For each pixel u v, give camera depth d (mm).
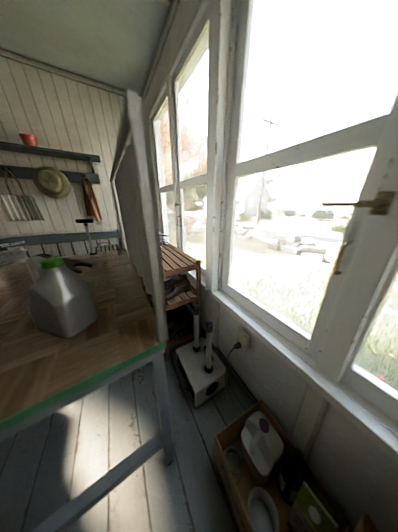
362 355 1851
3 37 1204
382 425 466
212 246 991
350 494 603
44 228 1703
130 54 1301
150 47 1244
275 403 844
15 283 921
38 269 516
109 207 1933
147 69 1435
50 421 941
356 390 536
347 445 577
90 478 752
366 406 506
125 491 718
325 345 563
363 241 431
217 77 717
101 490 593
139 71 1456
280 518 655
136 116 312
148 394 1043
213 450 819
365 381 510
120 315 642
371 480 536
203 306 1411
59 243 1802
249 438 771
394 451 426
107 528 645
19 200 1529
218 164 836
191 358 1111
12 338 551
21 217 1557
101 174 1804
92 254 1405
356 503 591
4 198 1452
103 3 992
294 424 762
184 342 1309
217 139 793
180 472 759
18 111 1415
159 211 2133
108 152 1780
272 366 811
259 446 735
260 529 634
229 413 950
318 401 621
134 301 731
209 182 900
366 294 446
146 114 319
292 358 644
